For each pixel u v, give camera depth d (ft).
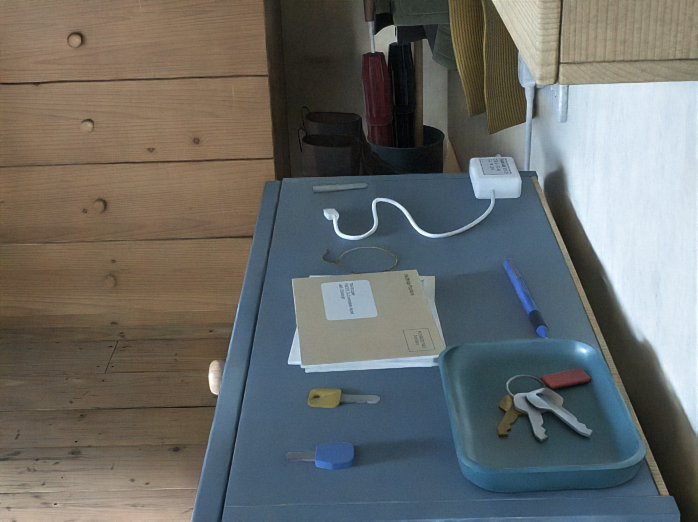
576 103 3.550
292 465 2.357
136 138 7.932
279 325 2.939
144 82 7.755
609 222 3.106
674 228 2.439
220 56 7.672
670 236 2.473
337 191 3.825
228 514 2.212
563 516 2.171
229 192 8.105
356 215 3.621
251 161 8.001
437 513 2.191
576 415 2.459
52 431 7.485
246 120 7.869
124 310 8.530
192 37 7.616
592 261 3.363
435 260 3.279
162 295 8.472
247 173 8.041
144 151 7.974
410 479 2.297
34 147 7.967
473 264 3.245
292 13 9.086
